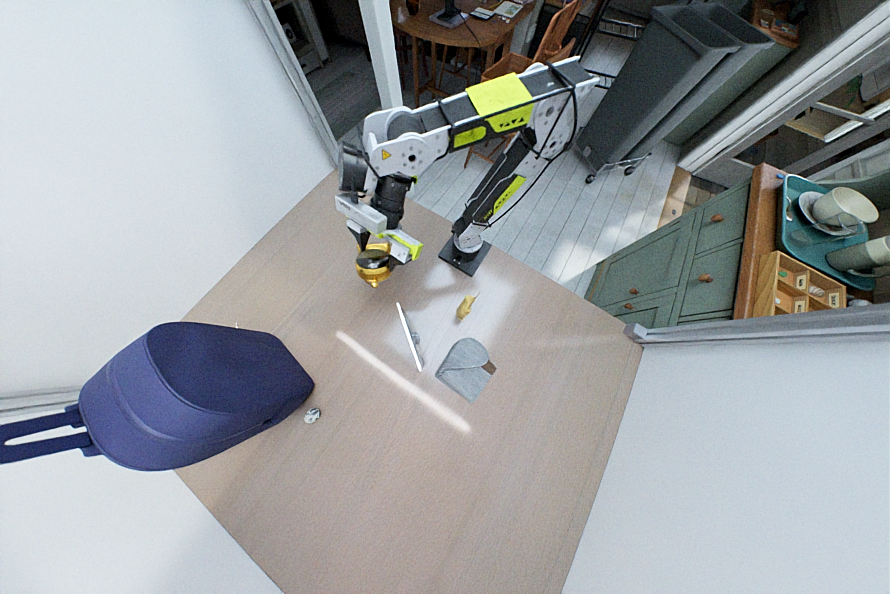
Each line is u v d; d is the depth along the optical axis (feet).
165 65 1.114
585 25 5.093
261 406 1.121
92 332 1.413
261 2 1.233
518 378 1.768
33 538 0.921
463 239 1.661
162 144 1.262
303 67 6.913
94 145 1.056
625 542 1.187
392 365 1.793
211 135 1.434
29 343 1.192
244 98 1.476
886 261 1.517
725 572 0.827
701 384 1.297
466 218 1.570
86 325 1.370
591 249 5.007
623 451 1.510
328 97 6.752
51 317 1.219
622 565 1.137
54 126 0.936
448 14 3.710
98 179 1.123
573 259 4.912
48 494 1.055
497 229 5.144
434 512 1.467
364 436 1.619
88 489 1.163
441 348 1.843
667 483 1.174
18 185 0.932
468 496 1.500
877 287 1.680
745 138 4.723
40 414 1.294
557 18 2.716
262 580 1.298
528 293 2.010
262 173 1.855
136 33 0.989
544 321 1.926
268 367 1.382
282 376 1.436
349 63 7.466
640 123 4.072
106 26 0.916
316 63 7.136
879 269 1.718
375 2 2.150
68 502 1.076
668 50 3.306
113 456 0.759
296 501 1.473
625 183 5.715
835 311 0.876
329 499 1.482
